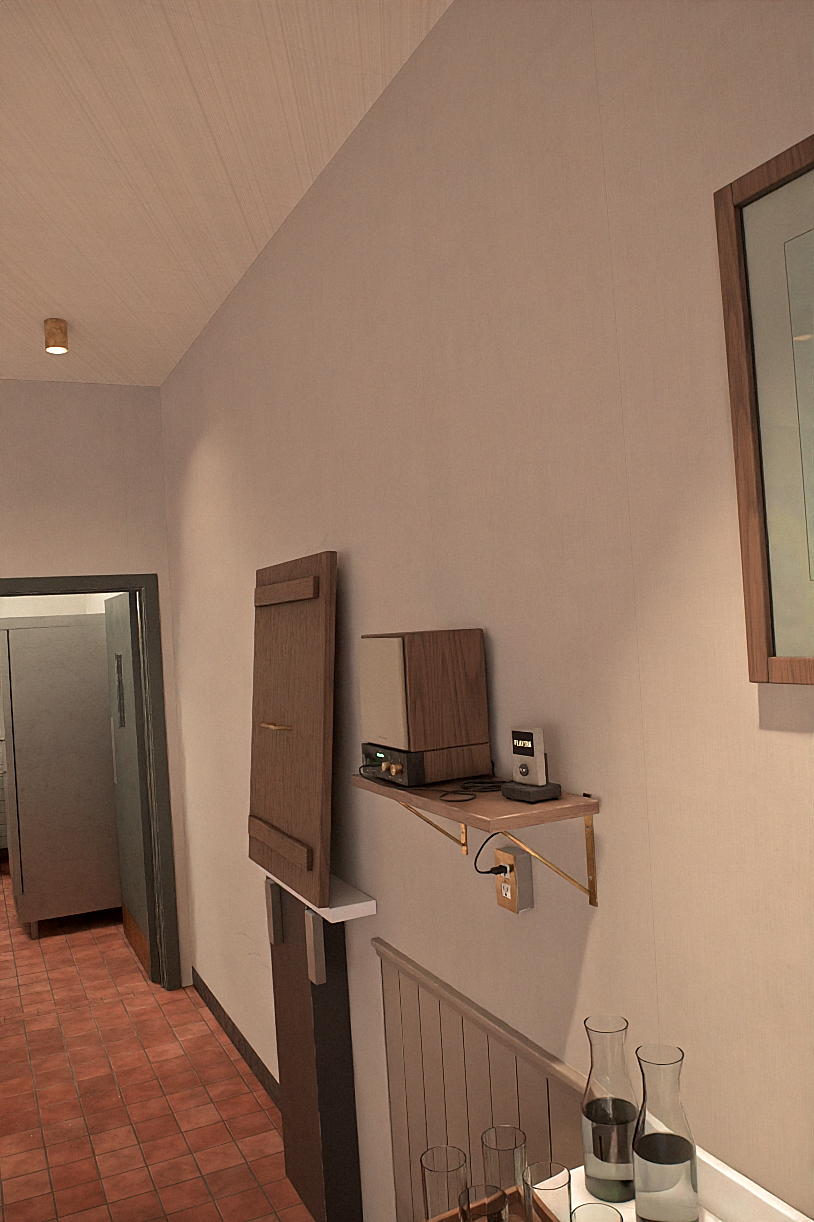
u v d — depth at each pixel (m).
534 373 1.697
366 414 2.394
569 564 1.627
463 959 2.046
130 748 4.946
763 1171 1.264
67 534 4.526
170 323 3.807
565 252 1.593
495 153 1.779
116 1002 4.510
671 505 1.386
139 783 4.750
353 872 2.619
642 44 1.387
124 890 5.432
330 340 2.598
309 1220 2.726
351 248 2.436
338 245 2.516
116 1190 2.922
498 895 1.813
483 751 1.825
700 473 1.329
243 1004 3.807
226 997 4.070
